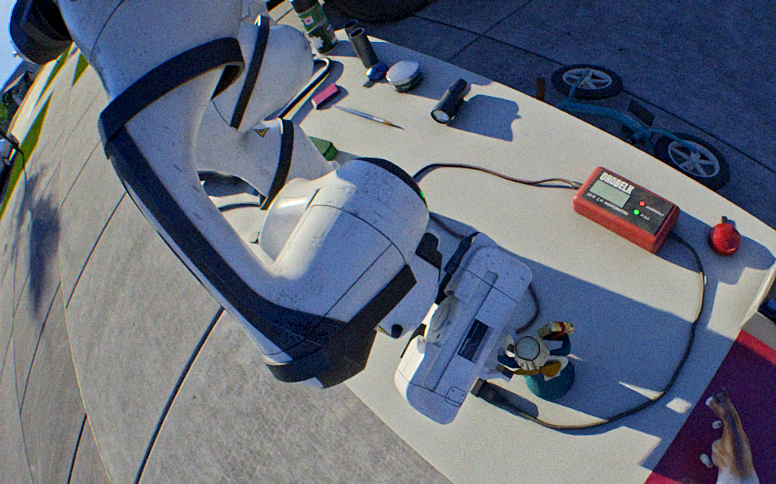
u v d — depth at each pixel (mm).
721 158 1541
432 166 719
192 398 1318
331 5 1571
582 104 1522
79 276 1555
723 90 1726
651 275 649
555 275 650
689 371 604
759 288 629
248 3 1211
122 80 105
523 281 492
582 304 636
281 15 2176
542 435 580
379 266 282
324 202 267
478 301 465
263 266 221
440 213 687
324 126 768
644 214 632
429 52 1847
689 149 1615
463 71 797
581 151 721
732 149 1619
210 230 181
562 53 1805
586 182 653
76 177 1941
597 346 617
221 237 188
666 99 1702
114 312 1452
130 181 133
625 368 607
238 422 1295
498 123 745
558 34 1855
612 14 1911
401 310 388
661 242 630
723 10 1945
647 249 648
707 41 1842
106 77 100
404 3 1861
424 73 802
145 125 126
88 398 1290
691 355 611
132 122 119
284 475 1242
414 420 586
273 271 238
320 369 247
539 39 1845
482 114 754
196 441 1263
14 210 2181
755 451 567
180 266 1516
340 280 257
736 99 1709
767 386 595
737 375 601
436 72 801
